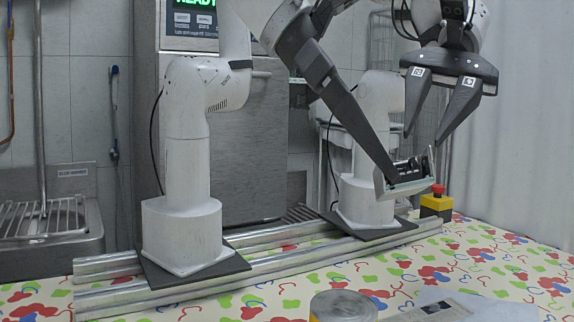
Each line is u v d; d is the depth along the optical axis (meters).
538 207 0.896
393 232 0.835
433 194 1.043
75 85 1.757
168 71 0.614
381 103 0.834
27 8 1.591
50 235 1.297
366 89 0.838
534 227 0.908
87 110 1.803
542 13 0.866
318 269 0.751
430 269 0.757
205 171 0.650
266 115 1.608
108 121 1.864
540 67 0.884
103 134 1.859
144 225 0.663
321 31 0.481
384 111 0.840
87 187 1.833
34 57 1.607
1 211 1.590
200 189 0.644
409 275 0.732
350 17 2.576
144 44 1.575
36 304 0.556
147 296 0.585
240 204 1.597
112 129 1.880
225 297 0.636
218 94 0.652
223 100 0.665
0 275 1.210
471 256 0.816
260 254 0.807
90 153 1.836
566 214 0.827
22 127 1.648
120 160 1.843
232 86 0.670
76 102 1.770
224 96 0.663
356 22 2.608
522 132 0.938
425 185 0.441
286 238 0.856
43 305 0.557
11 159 1.637
